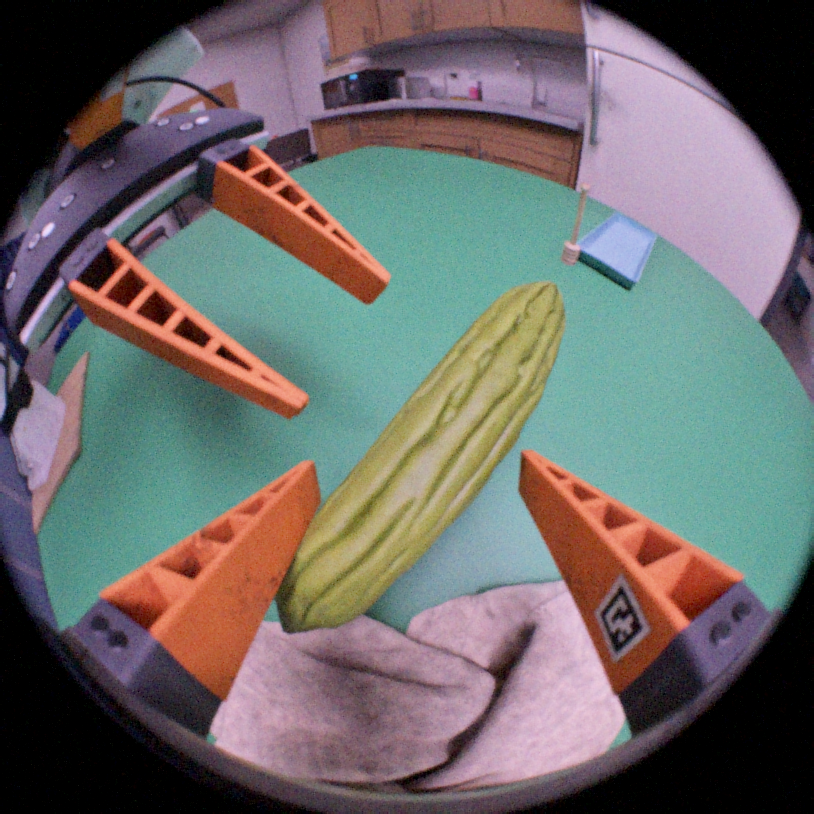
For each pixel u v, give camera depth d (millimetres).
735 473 144
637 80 187
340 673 101
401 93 1078
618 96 286
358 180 525
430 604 144
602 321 249
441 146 1030
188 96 1056
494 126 786
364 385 228
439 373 96
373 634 118
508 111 659
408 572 155
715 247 379
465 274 295
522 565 150
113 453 210
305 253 92
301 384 234
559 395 210
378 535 72
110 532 162
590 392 209
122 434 223
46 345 984
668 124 239
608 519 52
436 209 395
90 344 354
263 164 74
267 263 352
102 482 191
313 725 87
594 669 85
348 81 1035
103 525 164
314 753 59
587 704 79
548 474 72
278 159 1613
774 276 217
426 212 390
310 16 681
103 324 51
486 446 81
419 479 76
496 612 124
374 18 549
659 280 292
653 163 381
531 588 124
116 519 170
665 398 197
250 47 938
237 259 377
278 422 216
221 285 341
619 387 208
